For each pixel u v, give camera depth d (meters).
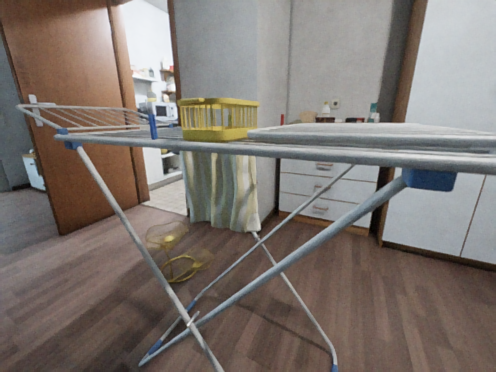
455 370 0.903
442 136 0.247
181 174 3.788
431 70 1.327
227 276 1.456
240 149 0.343
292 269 1.514
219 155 0.690
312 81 2.189
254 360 0.950
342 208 1.939
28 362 0.954
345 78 2.046
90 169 0.626
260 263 1.581
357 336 1.048
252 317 1.155
